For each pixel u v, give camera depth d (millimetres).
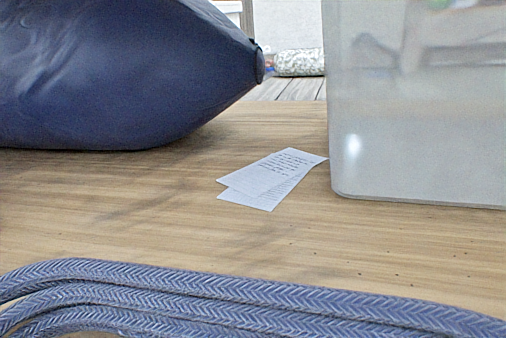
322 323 161
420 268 255
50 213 371
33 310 198
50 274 195
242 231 314
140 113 423
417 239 285
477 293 230
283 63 2055
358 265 262
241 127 592
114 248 305
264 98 1687
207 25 431
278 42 2620
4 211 382
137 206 370
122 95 402
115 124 425
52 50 406
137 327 198
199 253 290
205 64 430
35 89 419
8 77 428
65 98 410
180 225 331
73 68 398
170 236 315
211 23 436
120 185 420
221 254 286
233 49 447
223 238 306
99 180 438
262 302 160
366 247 281
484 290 232
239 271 266
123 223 341
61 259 198
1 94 434
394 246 279
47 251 308
